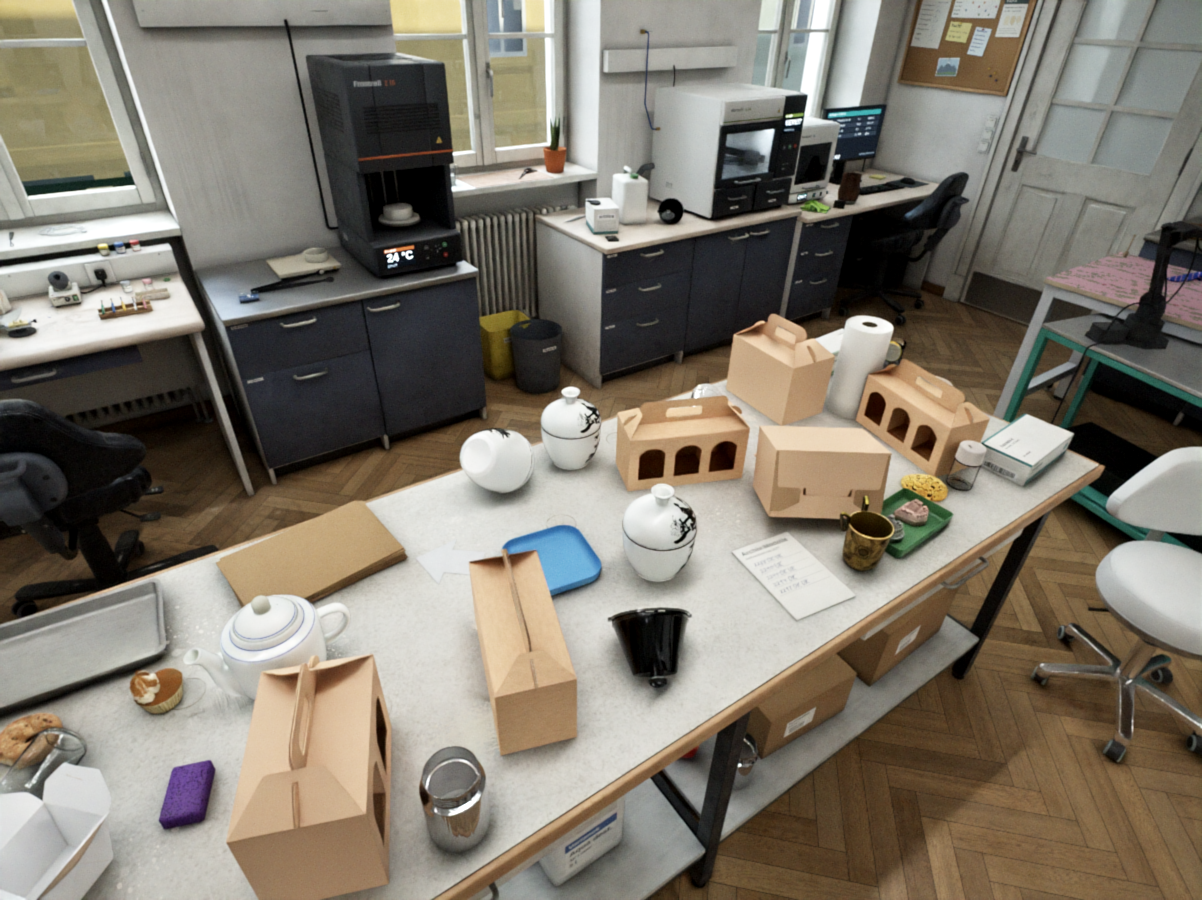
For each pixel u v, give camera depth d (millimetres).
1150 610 1831
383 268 2883
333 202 3104
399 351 3039
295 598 1151
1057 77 4073
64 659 1189
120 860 921
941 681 2221
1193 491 1915
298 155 3016
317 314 2756
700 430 1578
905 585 1377
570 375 3931
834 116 4493
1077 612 2482
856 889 1700
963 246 4808
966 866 1750
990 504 1602
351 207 2891
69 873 843
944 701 2159
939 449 1649
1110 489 2793
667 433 1564
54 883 827
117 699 1126
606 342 3641
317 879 858
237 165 2905
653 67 3730
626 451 1584
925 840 1802
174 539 2719
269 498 2945
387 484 3043
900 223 4999
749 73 4175
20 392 2777
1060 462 1752
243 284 2841
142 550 2631
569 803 996
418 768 1037
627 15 3560
